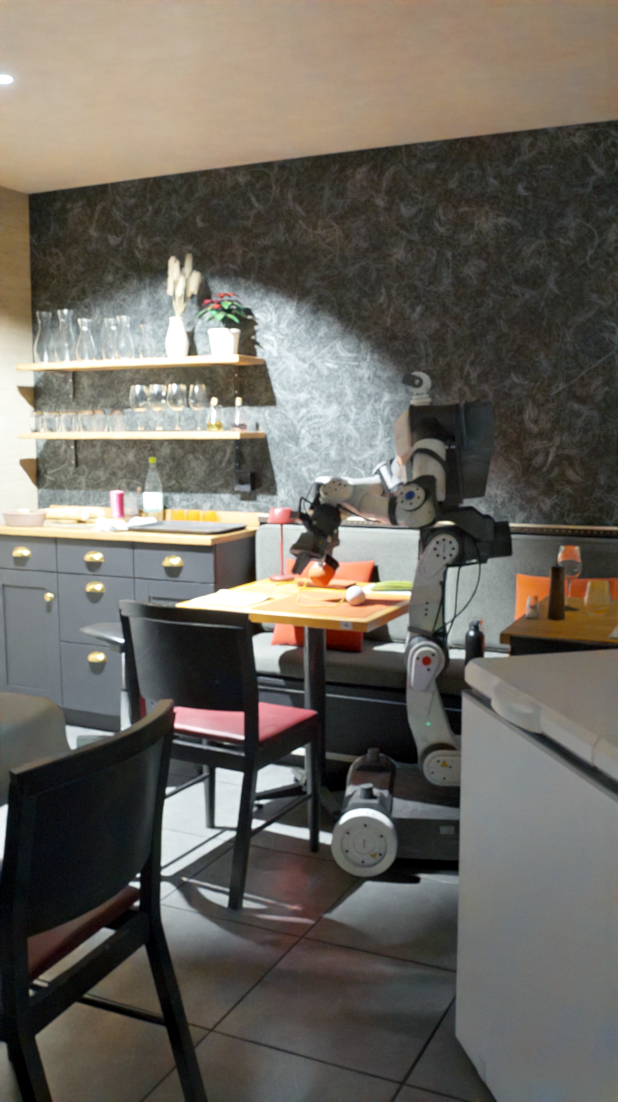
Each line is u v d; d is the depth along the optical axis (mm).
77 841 1613
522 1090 1845
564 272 3864
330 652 4013
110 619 4381
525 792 1806
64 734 2151
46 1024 1646
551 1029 1722
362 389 4269
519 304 3951
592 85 3337
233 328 4496
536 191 3874
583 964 1605
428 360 4133
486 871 1993
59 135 3903
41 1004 1632
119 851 1715
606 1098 1537
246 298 4452
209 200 4476
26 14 2724
